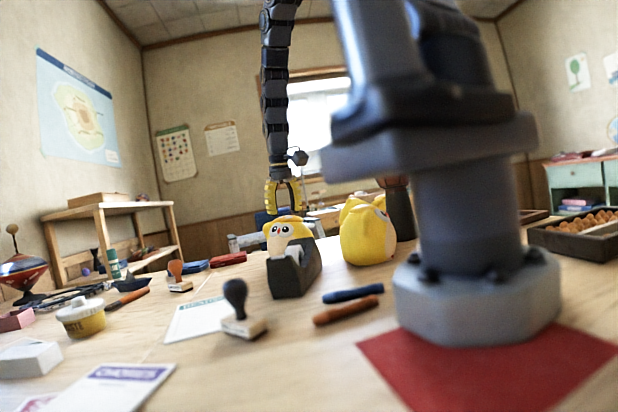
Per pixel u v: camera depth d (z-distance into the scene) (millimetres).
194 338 330
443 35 214
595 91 1942
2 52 773
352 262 532
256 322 308
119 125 1794
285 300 418
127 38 2009
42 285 901
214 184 2455
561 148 2444
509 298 196
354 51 174
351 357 241
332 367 231
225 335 328
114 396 209
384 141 177
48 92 1066
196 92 2393
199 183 2436
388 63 165
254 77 2461
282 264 413
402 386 189
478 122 197
